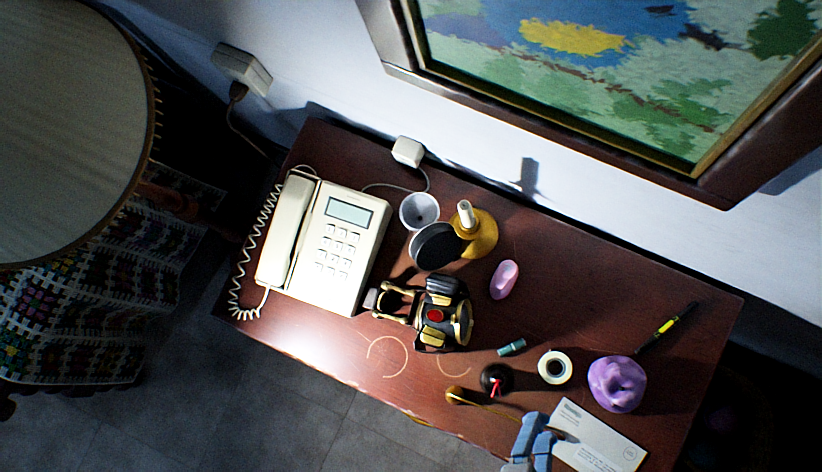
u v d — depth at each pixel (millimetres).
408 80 938
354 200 1392
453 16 745
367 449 2134
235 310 1471
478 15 716
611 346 1376
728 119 690
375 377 1419
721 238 1116
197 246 2153
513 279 1381
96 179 968
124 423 2229
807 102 554
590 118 845
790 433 2009
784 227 946
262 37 1184
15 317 1626
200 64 1610
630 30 614
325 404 2167
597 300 1392
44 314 1628
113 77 976
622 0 575
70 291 1660
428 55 880
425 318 1349
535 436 1176
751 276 1250
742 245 1102
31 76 857
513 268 1365
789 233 959
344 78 1200
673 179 853
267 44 1211
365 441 2138
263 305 1466
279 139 2134
